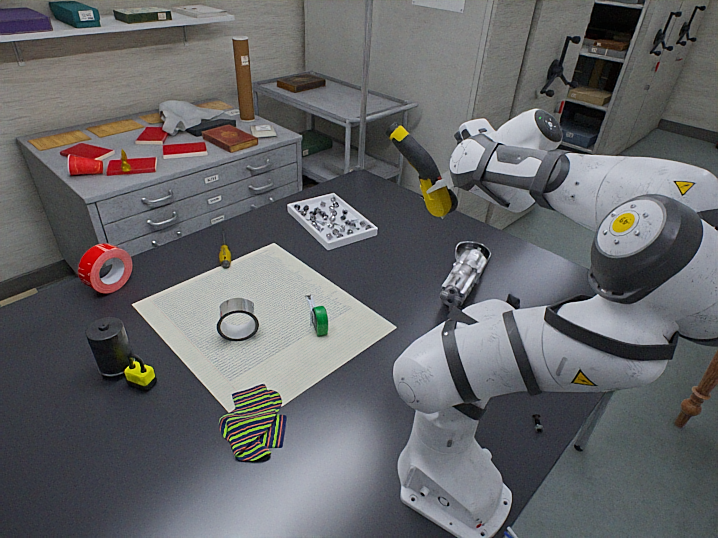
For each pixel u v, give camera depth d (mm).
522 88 2491
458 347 670
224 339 1230
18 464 932
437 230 1721
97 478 916
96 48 2213
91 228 1811
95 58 2227
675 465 1816
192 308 1321
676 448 1876
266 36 2802
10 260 2349
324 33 2826
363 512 886
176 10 2298
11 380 1095
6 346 1178
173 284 1403
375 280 1463
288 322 1292
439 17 2267
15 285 2405
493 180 764
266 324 1282
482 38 2159
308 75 2721
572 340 546
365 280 1460
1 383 1087
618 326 515
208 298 1358
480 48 2184
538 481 951
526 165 710
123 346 1079
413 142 1091
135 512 868
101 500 882
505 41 2228
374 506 896
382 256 1570
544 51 2483
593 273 540
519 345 596
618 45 3620
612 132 3925
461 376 659
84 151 2001
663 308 500
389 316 1331
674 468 1805
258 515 873
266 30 2785
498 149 770
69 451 959
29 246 2382
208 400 1074
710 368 1770
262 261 1516
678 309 499
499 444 1016
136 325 1258
